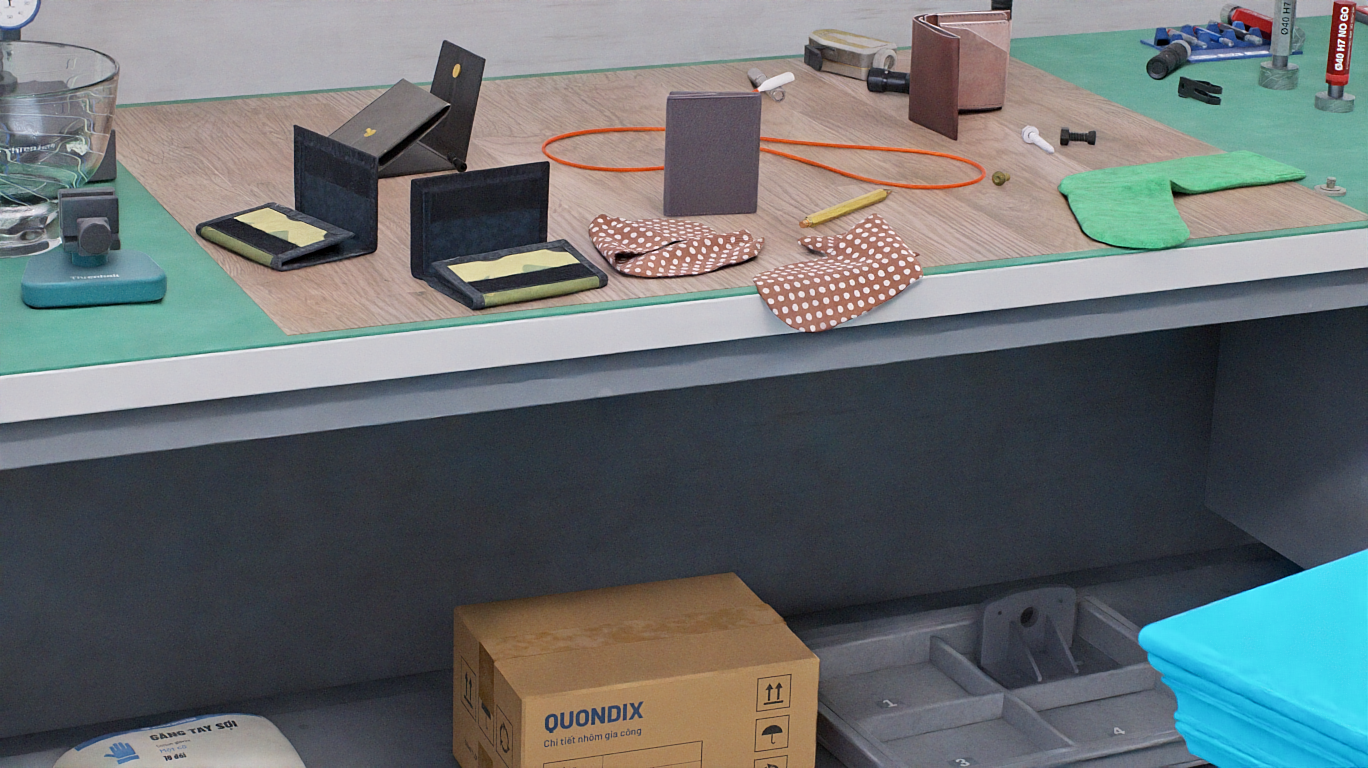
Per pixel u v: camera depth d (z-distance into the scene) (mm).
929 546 3518
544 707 2798
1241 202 2705
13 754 3016
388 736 3077
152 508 3097
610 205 2634
